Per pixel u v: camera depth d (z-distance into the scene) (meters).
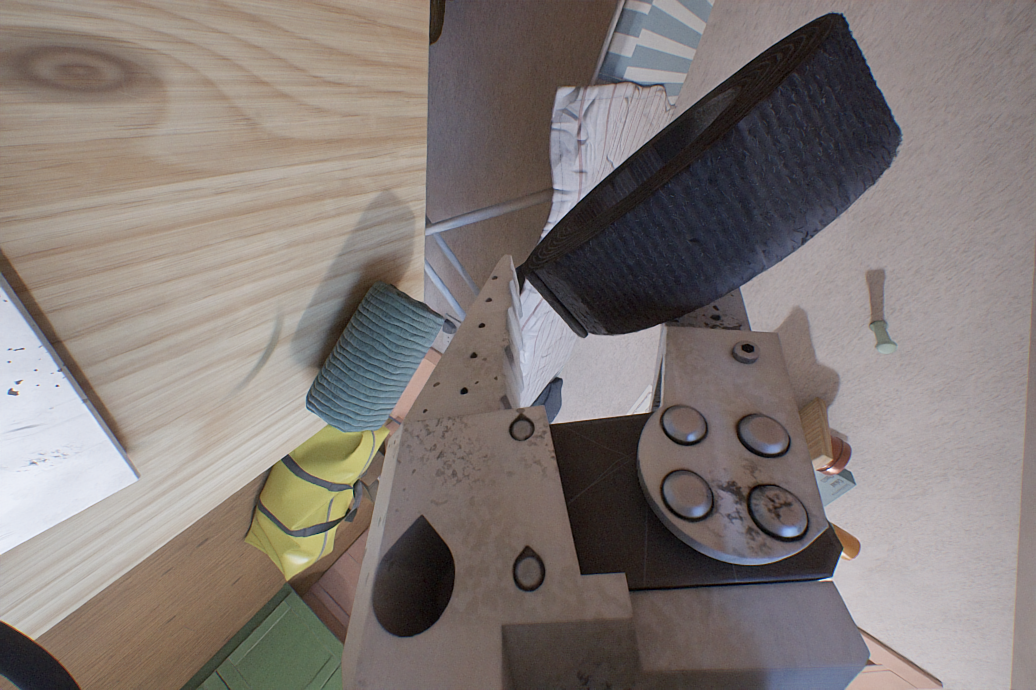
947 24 0.439
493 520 0.051
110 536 0.174
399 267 0.255
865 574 0.887
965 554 0.736
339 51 0.152
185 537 1.334
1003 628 0.769
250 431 0.215
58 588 0.166
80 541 0.164
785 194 0.056
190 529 1.334
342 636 2.343
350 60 0.158
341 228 0.197
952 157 0.489
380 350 0.205
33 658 0.067
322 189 0.177
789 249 0.059
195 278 0.149
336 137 0.170
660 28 0.363
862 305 0.623
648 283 0.067
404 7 0.166
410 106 0.195
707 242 0.060
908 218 0.540
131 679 1.468
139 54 0.107
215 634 1.810
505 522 0.051
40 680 0.067
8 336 0.103
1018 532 0.666
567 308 0.092
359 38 0.156
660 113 0.512
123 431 0.155
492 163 0.880
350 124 0.172
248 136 0.140
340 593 2.492
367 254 0.223
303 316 0.205
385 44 0.167
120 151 0.113
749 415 0.050
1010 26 0.417
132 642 1.373
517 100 0.770
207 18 0.115
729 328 0.071
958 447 0.650
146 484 0.176
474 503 0.053
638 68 0.367
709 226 0.059
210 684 1.788
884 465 0.735
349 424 0.208
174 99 0.118
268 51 0.132
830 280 0.630
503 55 0.740
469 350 0.083
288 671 1.876
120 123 0.111
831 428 0.756
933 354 0.604
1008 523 0.667
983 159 0.475
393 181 0.211
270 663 1.885
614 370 0.997
